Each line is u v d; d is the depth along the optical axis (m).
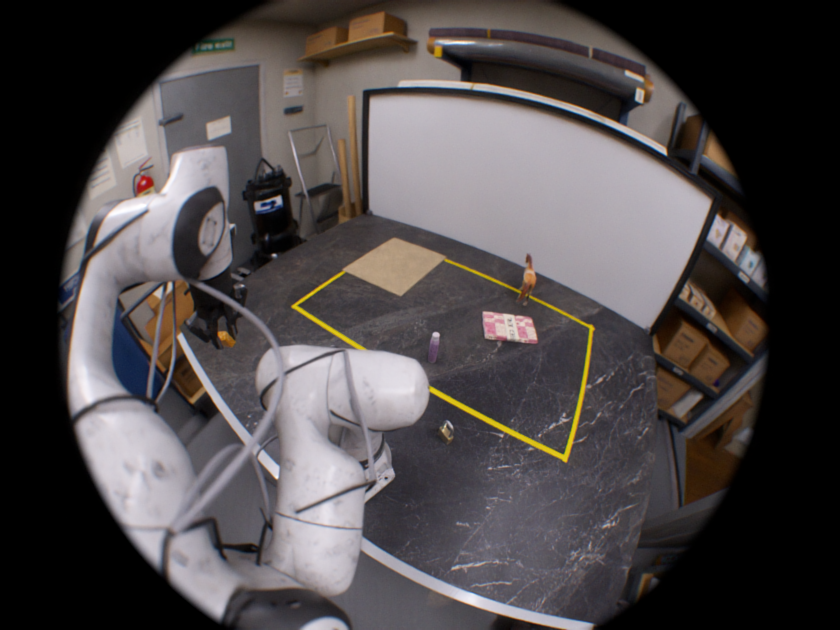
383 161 1.347
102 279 0.120
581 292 1.159
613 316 1.060
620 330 0.993
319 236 1.394
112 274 0.133
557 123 0.759
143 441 0.097
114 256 0.125
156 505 0.080
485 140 0.992
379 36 0.934
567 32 0.609
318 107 1.799
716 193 0.422
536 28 0.685
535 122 0.812
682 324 0.968
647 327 0.984
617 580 0.292
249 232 2.006
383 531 0.477
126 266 0.139
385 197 1.500
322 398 0.319
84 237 0.599
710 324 0.805
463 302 1.046
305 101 1.694
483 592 0.357
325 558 0.190
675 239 0.694
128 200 0.131
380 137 1.252
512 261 1.302
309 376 0.322
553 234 1.090
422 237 1.418
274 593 0.106
